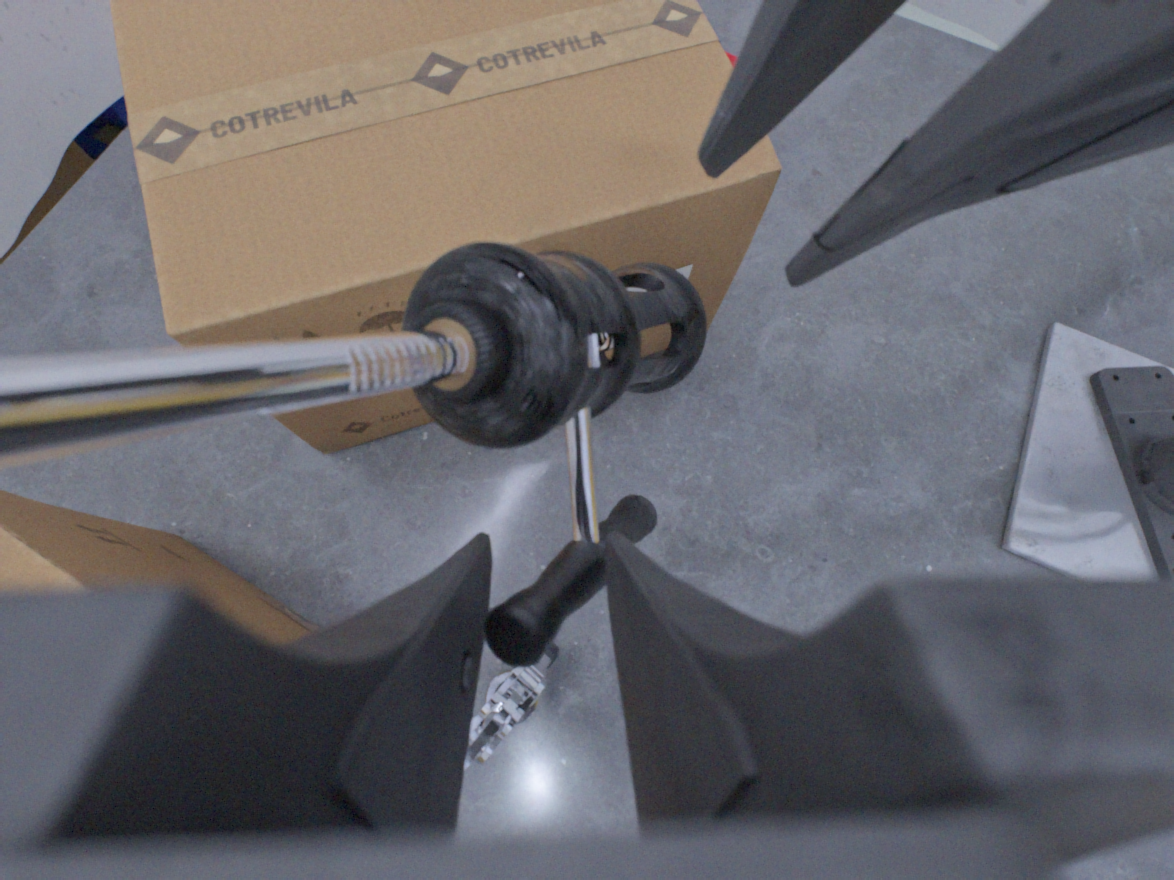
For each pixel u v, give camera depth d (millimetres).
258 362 74
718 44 356
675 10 361
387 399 413
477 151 321
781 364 521
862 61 639
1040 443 501
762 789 51
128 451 465
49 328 492
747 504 481
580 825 405
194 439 471
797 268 114
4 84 484
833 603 460
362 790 55
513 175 318
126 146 552
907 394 519
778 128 604
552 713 425
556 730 422
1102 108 87
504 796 407
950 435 510
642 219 327
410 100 328
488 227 307
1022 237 579
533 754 416
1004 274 564
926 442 506
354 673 54
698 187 323
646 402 503
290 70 330
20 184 511
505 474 477
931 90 632
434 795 87
